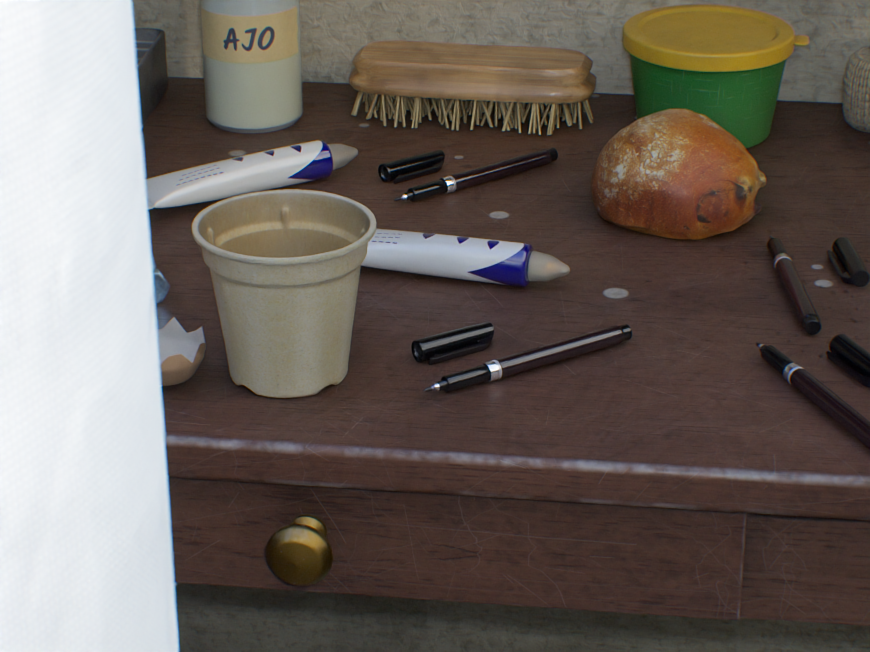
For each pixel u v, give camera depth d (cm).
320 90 153.0
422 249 121.8
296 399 109.4
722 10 145.7
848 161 139.7
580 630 173.0
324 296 106.8
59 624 25.6
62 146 24.0
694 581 107.5
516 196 134.4
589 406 108.5
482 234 128.9
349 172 138.3
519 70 143.2
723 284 122.0
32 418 24.4
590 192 134.9
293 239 113.0
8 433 24.0
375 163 139.8
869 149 141.7
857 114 144.0
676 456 103.7
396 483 105.0
